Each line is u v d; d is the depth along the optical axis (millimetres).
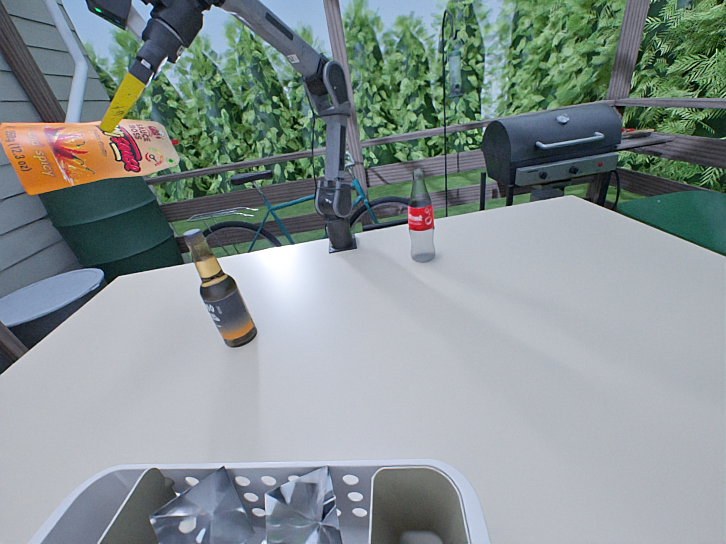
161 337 619
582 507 285
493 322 516
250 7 527
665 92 2988
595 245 677
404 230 904
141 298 778
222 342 576
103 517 280
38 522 343
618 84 2076
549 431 349
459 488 227
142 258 1844
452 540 246
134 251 1803
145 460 391
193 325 639
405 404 407
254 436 398
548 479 308
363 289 662
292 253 880
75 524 259
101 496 279
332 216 804
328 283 706
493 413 378
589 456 320
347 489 268
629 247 650
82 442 428
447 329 518
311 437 386
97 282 1466
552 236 741
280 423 409
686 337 431
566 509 285
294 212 4787
